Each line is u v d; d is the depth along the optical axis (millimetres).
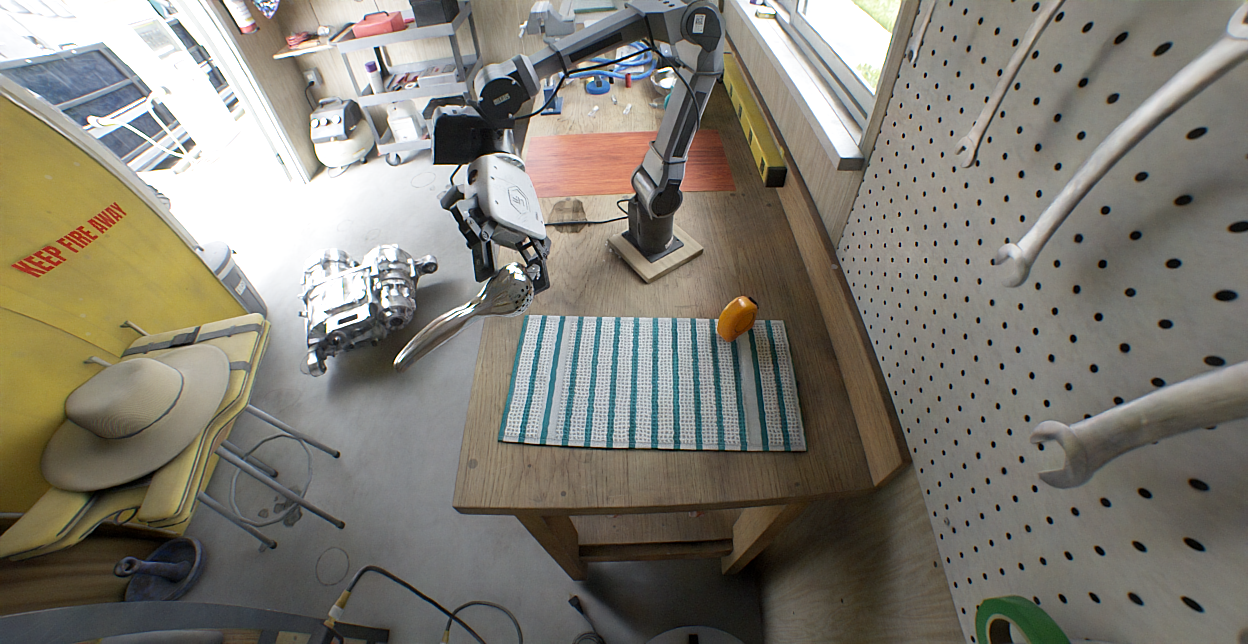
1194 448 214
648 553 1164
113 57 3090
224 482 1495
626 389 707
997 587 340
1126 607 246
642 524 1195
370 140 2731
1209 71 183
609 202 986
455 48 2158
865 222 602
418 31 2066
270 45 2237
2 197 981
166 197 2609
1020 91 306
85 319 1091
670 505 600
